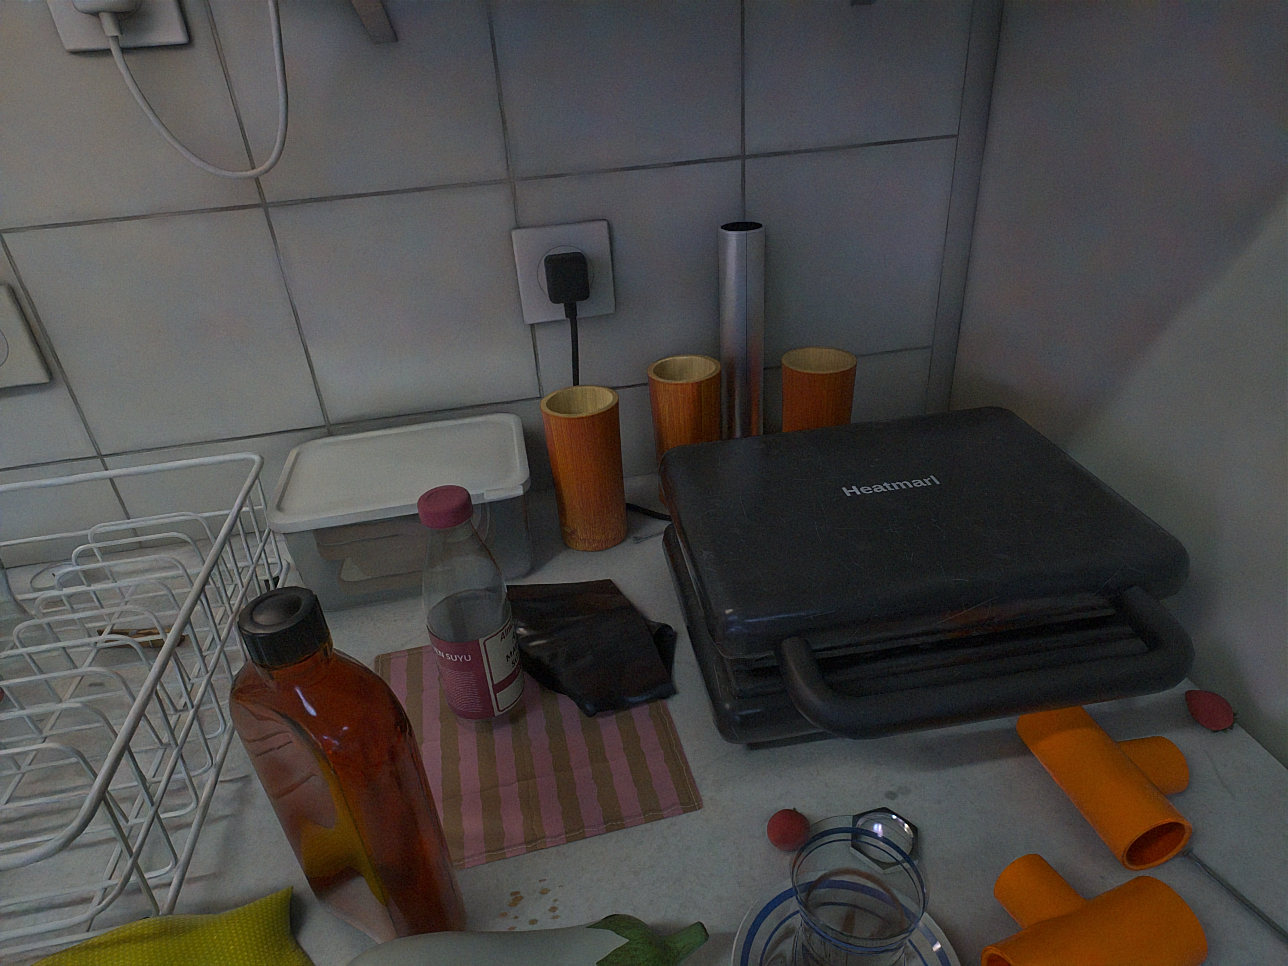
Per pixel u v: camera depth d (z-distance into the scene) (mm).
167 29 581
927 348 826
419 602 679
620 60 650
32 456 720
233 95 615
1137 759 455
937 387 860
